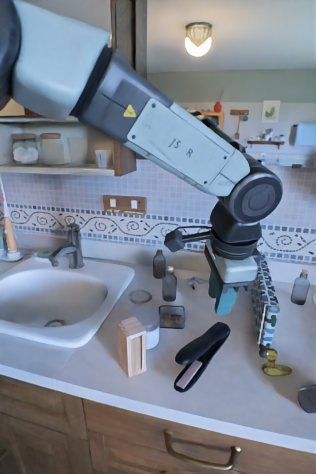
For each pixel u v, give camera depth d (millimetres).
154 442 534
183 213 901
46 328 626
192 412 456
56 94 207
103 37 214
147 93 236
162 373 533
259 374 532
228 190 314
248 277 387
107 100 227
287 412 455
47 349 587
